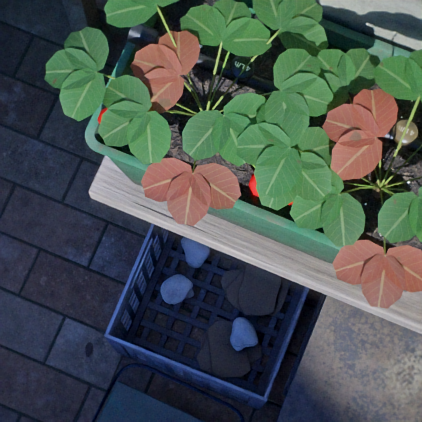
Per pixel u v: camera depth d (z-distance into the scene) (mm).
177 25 1171
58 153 2414
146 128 1004
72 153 2417
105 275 2349
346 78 1016
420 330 1275
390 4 1079
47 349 2307
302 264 1285
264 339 2302
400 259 1002
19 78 2459
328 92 999
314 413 1536
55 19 2493
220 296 2324
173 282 2280
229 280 2324
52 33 2484
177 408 2060
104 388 2289
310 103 993
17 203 2386
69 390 2286
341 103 1008
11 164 2407
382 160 1135
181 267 2352
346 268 1005
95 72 1006
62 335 2315
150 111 1013
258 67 1160
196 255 2298
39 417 2273
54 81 1004
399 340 1561
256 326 2308
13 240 2365
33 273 2347
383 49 1138
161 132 1000
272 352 2294
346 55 1019
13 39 2481
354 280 997
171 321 2311
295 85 994
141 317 2311
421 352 1557
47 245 2363
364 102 981
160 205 1302
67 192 2395
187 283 2281
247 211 1094
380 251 1004
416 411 1536
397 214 988
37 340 2312
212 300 2334
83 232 2370
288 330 2133
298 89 992
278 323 2323
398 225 987
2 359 2302
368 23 1138
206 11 1059
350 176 966
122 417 2053
